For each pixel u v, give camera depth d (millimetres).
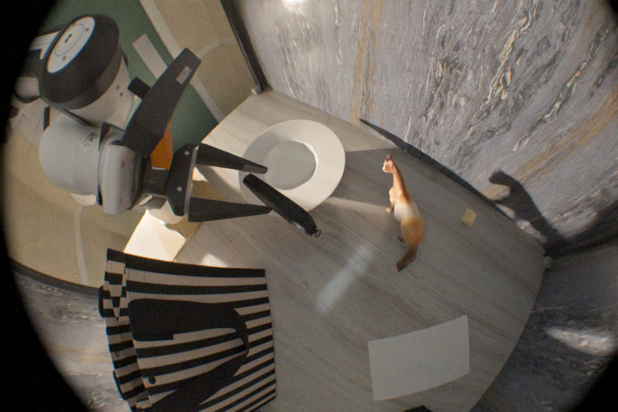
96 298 315
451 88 304
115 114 131
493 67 212
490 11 144
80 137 86
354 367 325
